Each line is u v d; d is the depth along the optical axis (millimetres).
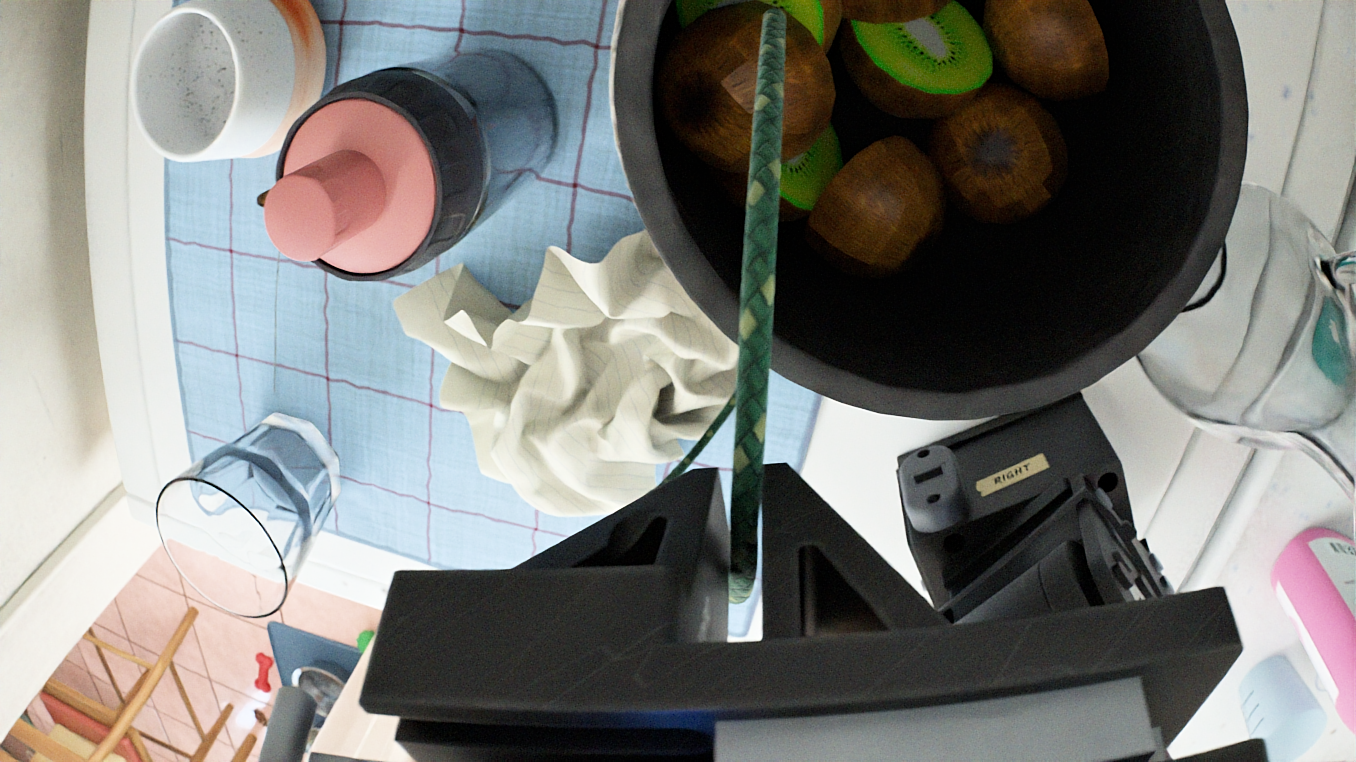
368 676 76
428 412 410
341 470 436
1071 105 292
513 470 370
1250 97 287
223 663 1989
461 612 80
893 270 292
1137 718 63
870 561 109
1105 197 263
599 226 356
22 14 323
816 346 219
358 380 408
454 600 81
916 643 71
